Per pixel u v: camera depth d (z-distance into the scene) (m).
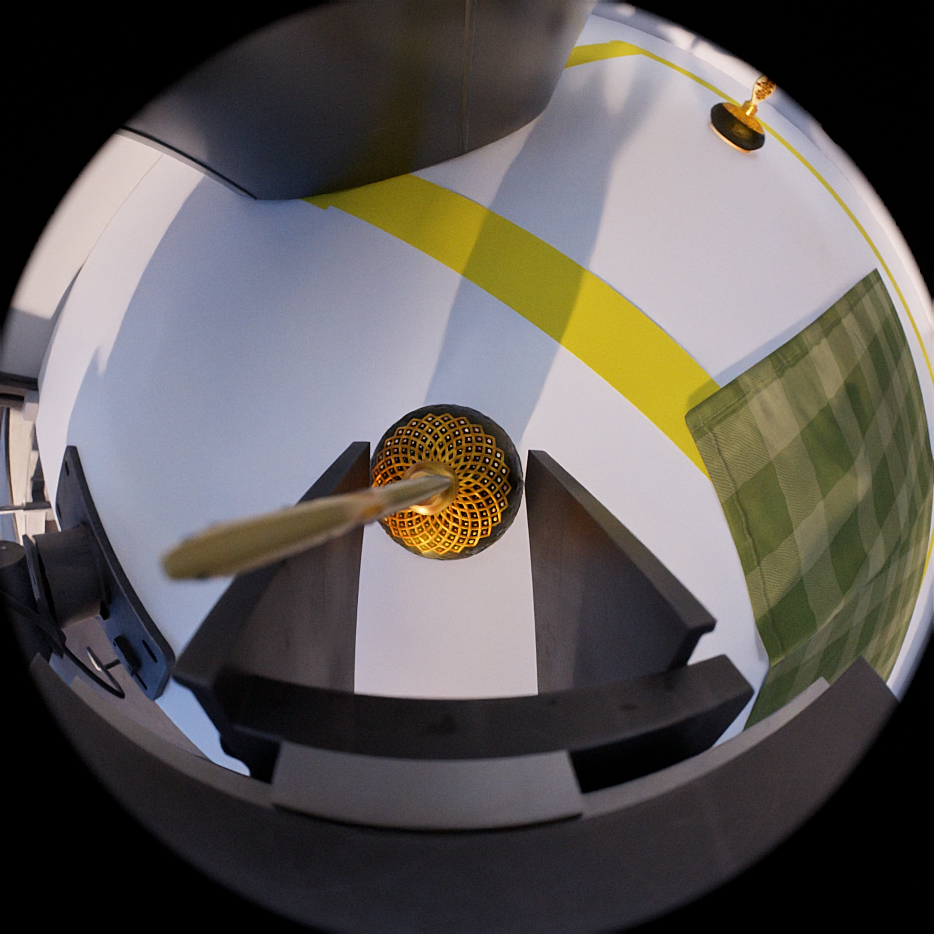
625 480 0.126
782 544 0.119
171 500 0.136
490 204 0.128
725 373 0.123
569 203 0.127
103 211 0.128
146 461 0.137
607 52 0.123
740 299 0.122
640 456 0.126
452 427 0.093
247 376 0.134
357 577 0.080
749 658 0.122
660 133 0.123
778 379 0.120
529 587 0.128
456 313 0.129
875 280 0.109
